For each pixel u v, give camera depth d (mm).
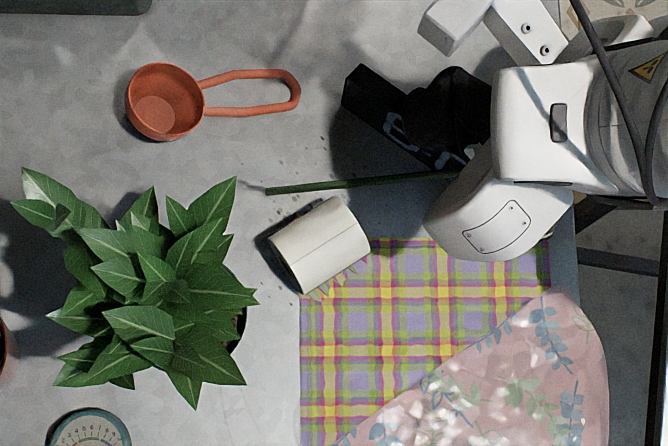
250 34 810
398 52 816
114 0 772
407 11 824
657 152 476
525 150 518
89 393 738
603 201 552
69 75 791
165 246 551
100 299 563
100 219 565
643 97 482
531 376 762
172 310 547
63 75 791
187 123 777
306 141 793
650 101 474
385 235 781
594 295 1668
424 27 529
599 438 763
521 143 518
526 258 784
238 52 806
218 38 807
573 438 753
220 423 740
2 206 764
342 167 791
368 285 770
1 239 759
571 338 771
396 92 740
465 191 609
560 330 772
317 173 788
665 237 924
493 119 526
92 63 795
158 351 509
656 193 515
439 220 600
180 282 524
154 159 781
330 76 807
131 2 776
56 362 741
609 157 510
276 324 759
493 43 823
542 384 761
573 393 762
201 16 810
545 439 752
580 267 1677
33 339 744
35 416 732
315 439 741
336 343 758
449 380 756
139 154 781
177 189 777
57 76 790
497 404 755
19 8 784
